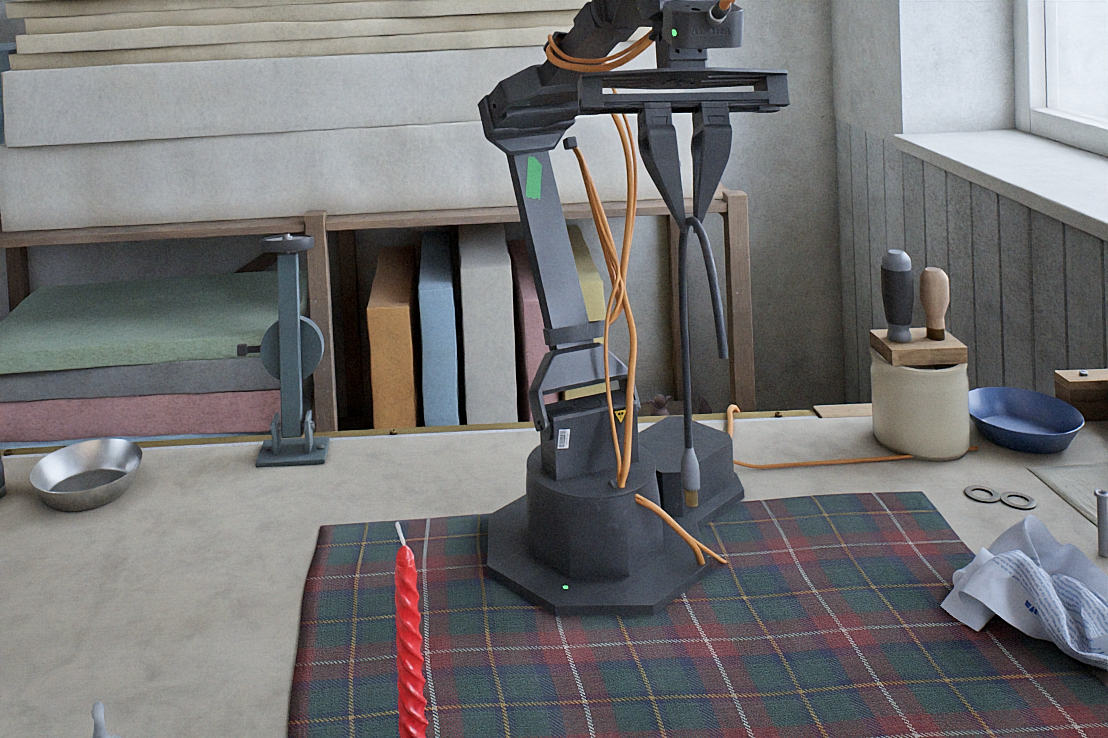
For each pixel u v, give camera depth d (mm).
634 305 3044
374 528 1060
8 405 2466
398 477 1162
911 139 2494
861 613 898
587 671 842
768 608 909
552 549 963
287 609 941
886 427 1172
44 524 1105
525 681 834
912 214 2539
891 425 1166
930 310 1177
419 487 1138
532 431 1255
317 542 1041
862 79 2799
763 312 3045
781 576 953
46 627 935
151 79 2373
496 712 802
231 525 1083
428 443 1237
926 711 786
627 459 959
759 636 874
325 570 993
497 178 2403
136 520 1102
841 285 3034
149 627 926
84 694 848
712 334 3048
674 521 952
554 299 1033
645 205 2360
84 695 847
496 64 2403
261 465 1200
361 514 1090
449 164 2401
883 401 1174
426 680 840
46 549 1058
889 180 2661
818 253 3037
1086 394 1222
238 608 946
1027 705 789
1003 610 860
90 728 810
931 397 1140
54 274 3036
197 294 2780
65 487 1176
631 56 863
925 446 1145
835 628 881
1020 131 2530
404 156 2400
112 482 1125
